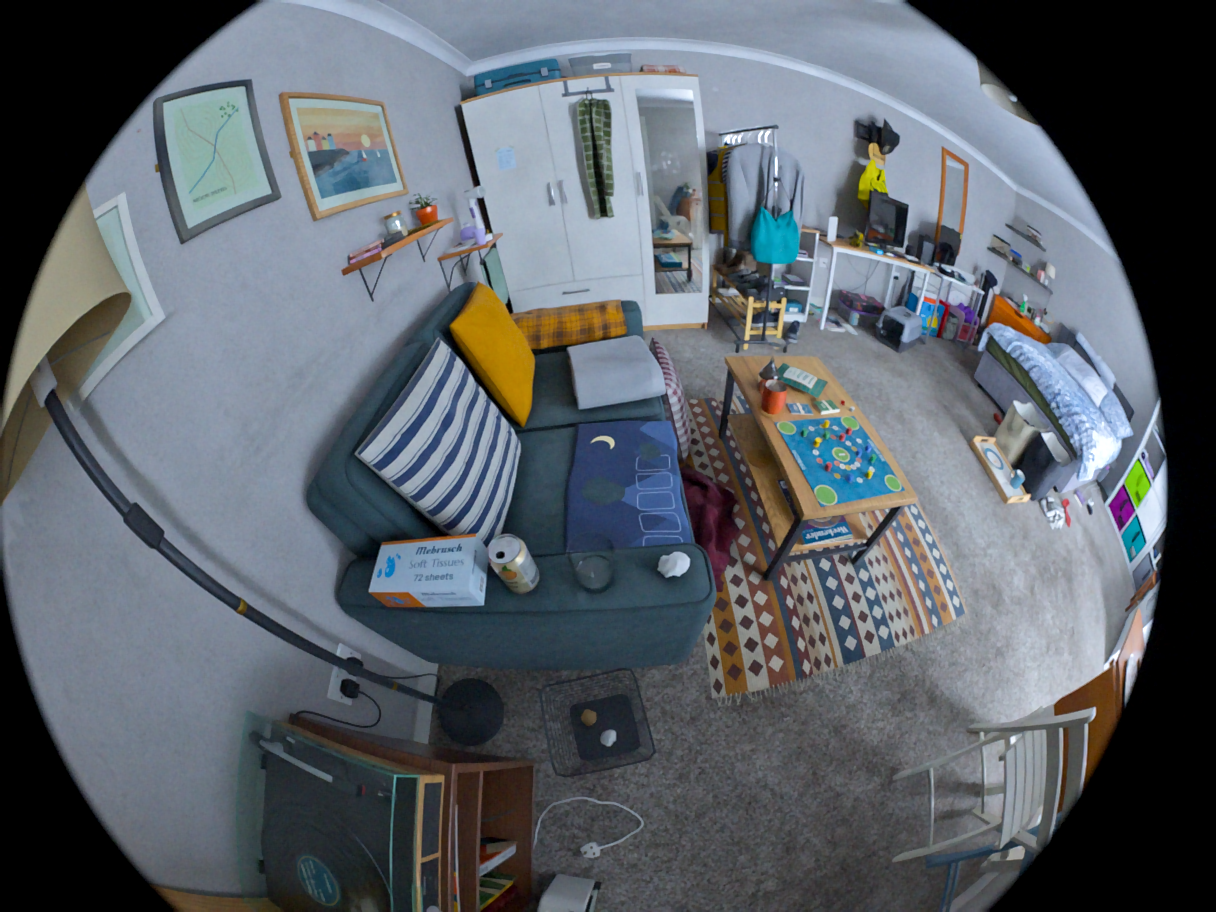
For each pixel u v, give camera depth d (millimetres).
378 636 859
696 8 508
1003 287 1616
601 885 587
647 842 672
